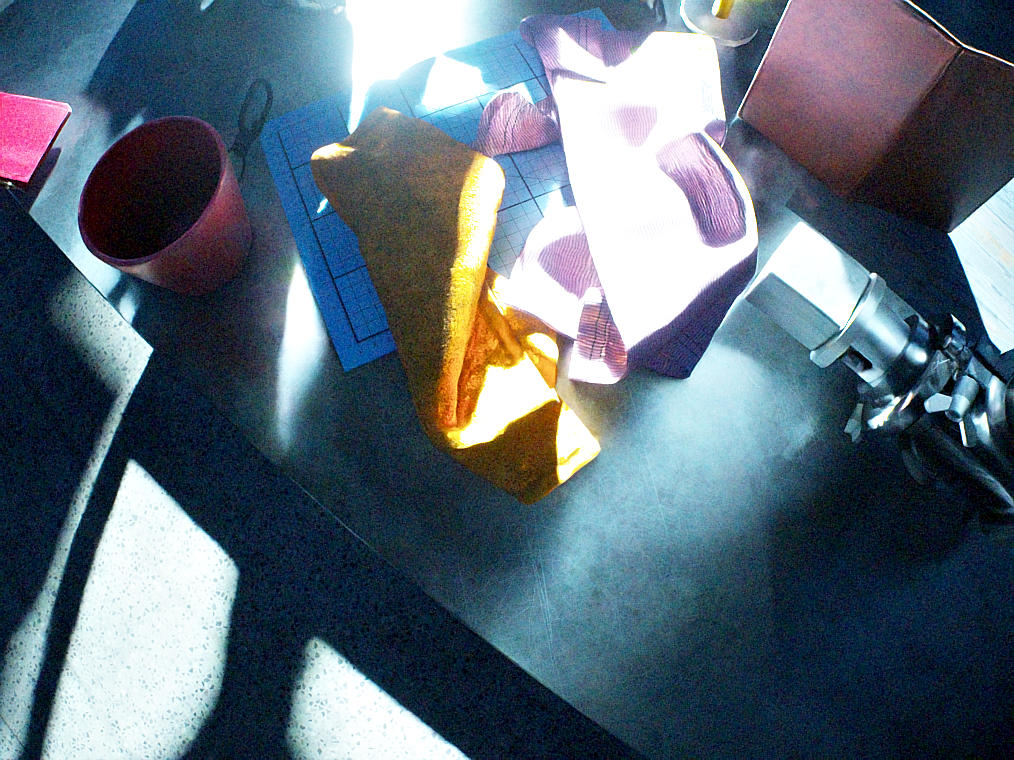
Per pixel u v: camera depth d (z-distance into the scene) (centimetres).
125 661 106.1
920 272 45.9
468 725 104.3
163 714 103.9
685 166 44.8
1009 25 144.5
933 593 40.2
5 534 111.4
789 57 40.2
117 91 50.9
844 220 46.9
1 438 116.2
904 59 33.0
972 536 41.1
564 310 44.5
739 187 43.1
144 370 119.5
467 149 45.4
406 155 43.5
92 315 122.4
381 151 44.3
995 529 36.6
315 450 43.1
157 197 44.1
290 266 46.2
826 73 38.9
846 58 36.6
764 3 52.6
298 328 45.1
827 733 38.1
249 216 47.3
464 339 41.3
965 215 43.6
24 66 52.6
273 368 44.4
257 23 52.2
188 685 105.4
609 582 41.0
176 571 110.4
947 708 38.1
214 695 105.1
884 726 38.0
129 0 54.0
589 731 103.9
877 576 40.7
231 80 50.6
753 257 43.2
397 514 42.1
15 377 119.4
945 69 31.1
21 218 128.8
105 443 116.0
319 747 103.2
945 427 35.7
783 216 47.0
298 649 107.4
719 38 50.4
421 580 41.1
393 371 44.3
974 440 31.7
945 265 46.1
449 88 49.5
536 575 41.1
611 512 42.0
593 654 39.9
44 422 117.0
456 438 40.8
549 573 41.1
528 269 44.4
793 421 43.3
